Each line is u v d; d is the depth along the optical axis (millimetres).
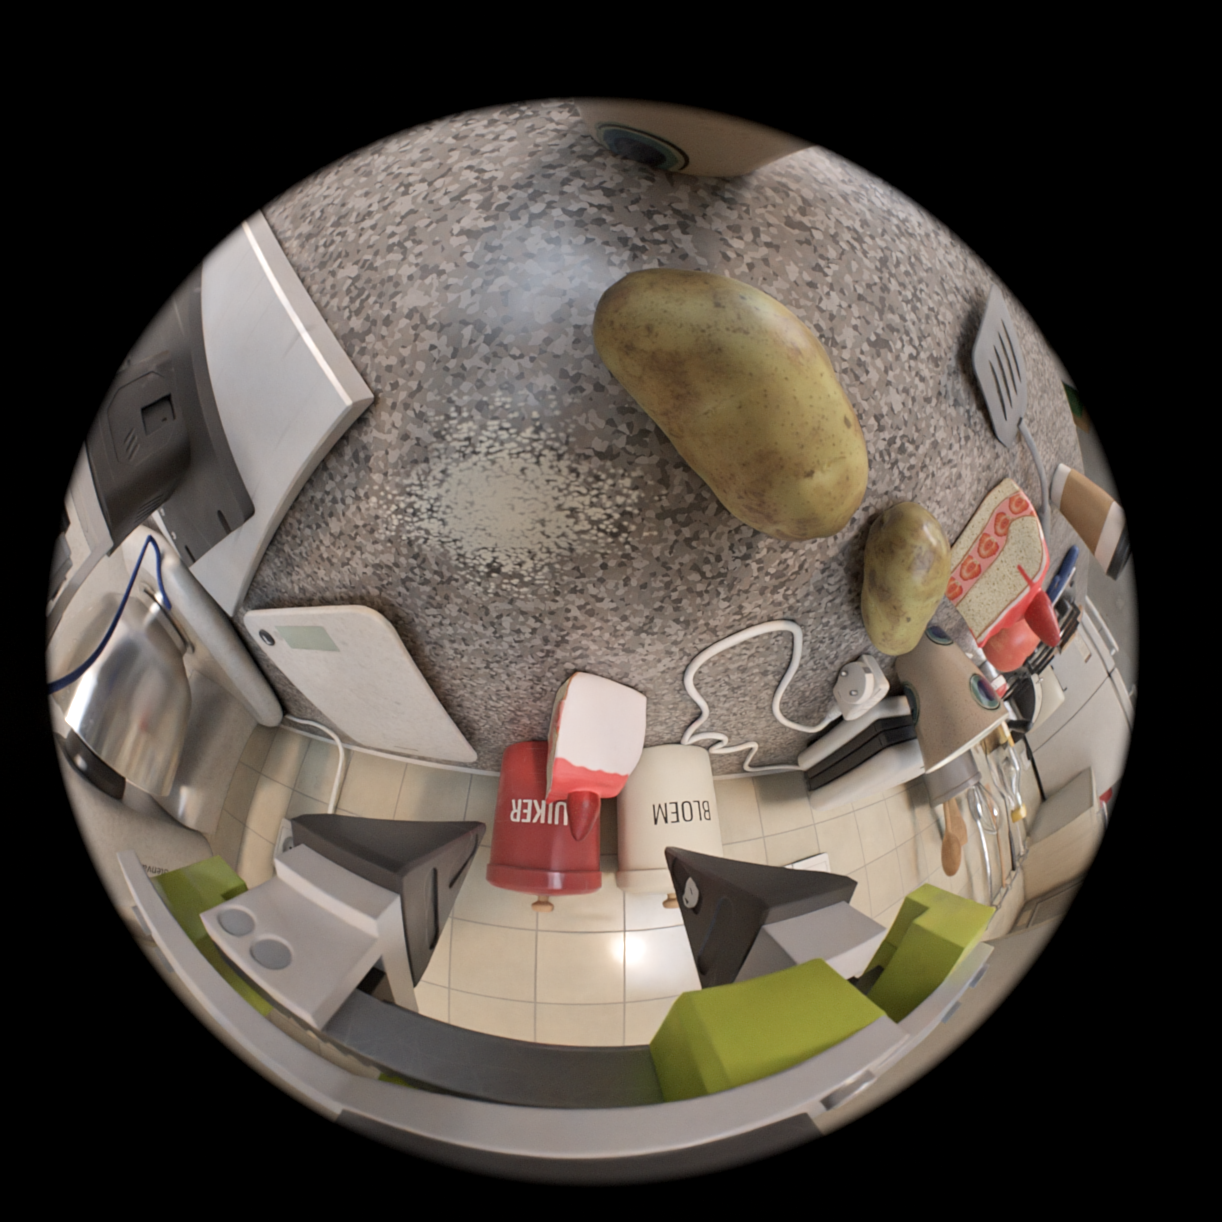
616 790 199
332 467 92
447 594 152
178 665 105
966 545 91
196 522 65
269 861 199
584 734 184
